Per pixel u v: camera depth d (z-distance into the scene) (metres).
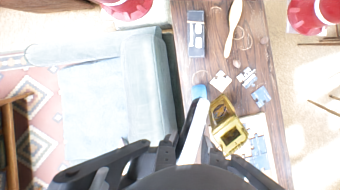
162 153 0.069
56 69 1.156
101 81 0.768
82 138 0.758
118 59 0.791
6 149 0.974
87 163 0.058
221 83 0.442
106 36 0.640
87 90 0.776
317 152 1.337
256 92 0.451
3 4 0.841
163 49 0.605
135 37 0.432
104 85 0.784
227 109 0.352
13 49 1.136
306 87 1.365
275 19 1.375
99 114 0.765
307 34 0.464
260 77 0.461
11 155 0.975
